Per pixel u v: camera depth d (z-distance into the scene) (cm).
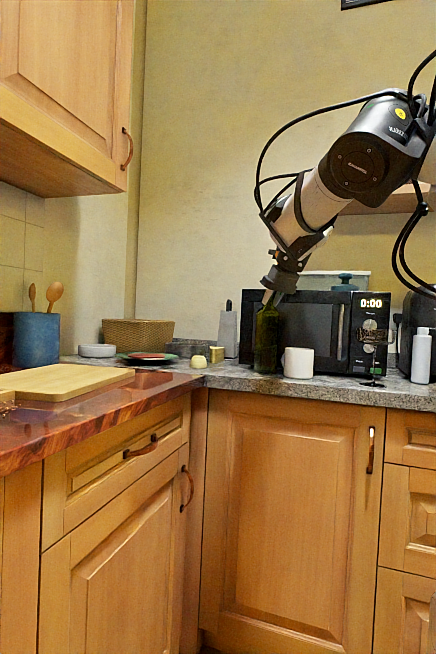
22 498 50.0
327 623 103.5
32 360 106.6
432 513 95.0
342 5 153.1
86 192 118.2
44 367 99.7
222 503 112.6
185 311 178.6
